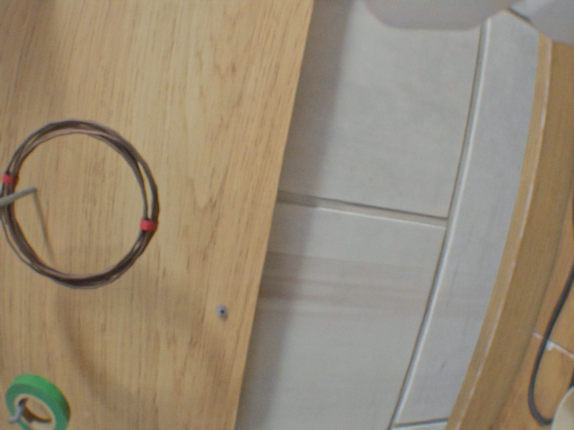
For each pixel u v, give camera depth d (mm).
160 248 360
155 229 307
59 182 327
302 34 359
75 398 361
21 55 298
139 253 309
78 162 329
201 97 347
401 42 414
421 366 492
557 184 431
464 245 476
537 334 458
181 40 334
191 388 391
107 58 320
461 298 490
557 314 433
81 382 360
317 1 384
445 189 458
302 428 463
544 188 426
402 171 439
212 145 357
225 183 365
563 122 420
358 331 458
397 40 412
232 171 365
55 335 346
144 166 298
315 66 395
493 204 478
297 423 460
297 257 423
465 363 513
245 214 375
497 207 481
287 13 352
